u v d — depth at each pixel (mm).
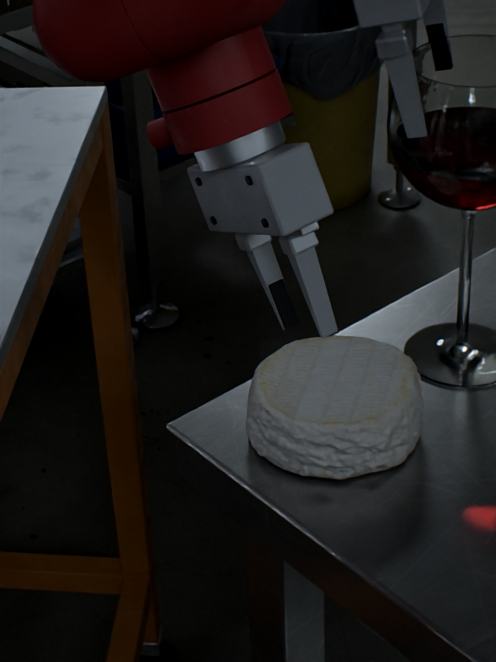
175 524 2010
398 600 717
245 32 771
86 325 2508
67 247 2328
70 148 1215
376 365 838
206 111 772
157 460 2144
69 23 705
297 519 779
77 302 2581
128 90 2250
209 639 1806
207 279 2608
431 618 703
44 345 2463
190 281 2608
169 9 684
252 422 828
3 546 2004
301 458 800
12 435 2237
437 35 843
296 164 762
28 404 2309
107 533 2007
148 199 2352
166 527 2006
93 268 1406
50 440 2216
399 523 768
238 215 809
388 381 823
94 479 2118
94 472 2133
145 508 1587
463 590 718
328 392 819
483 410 850
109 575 1644
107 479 2115
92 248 1393
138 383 2331
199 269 2644
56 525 2033
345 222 2750
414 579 729
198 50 764
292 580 894
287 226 762
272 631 925
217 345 2409
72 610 1877
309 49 2565
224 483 829
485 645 684
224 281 2596
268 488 805
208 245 2722
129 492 1563
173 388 2309
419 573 732
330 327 803
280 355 857
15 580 1676
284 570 884
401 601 716
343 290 2527
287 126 2555
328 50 2566
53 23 709
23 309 1005
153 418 2241
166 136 818
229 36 706
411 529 763
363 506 783
